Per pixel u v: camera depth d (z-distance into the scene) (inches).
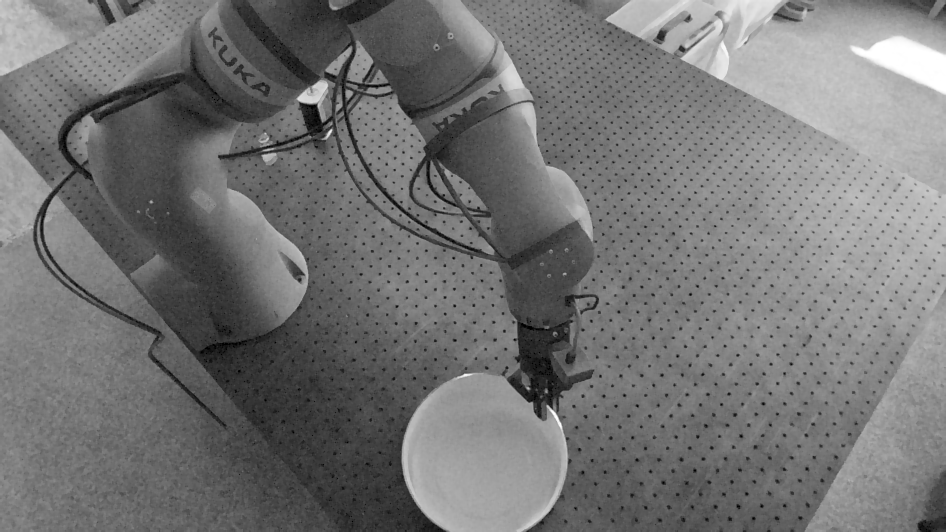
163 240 31.40
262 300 39.79
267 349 40.74
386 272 44.34
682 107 54.71
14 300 80.85
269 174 49.76
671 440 37.39
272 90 26.97
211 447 69.85
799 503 35.33
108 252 45.20
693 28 70.43
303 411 38.30
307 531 64.80
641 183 49.46
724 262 45.04
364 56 58.58
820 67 109.73
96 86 55.83
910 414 72.64
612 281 44.02
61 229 87.67
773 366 40.27
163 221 29.96
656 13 72.07
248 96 26.92
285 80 26.73
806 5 118.57
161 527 64.94
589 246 27.53
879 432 71.36
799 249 45.76
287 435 37.42
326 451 36.87
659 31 68.50
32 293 81.49
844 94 105.57
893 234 46.63
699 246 45.86
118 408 72.43
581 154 51.28
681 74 57.34
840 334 41.67
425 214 47.46
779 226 47.01
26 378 74.54
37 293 81.49
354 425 37.80
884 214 47.76
